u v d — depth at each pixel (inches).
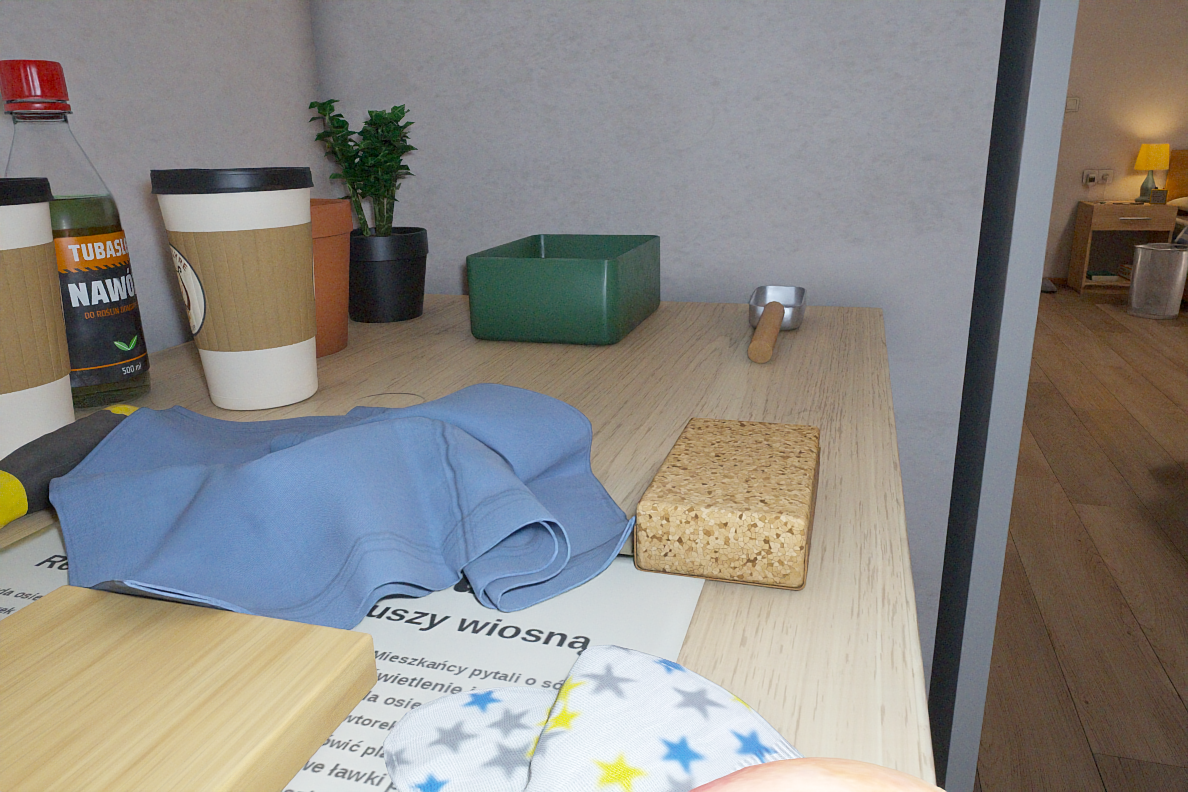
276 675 9.18
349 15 34.82
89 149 25.59
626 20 31.75
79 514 13.44
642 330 28.62
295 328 20.88
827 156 31.12
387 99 35.42
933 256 31.08
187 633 10.02
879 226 31.31
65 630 10.15
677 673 9.51
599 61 32.47
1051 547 84.09
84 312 20.53
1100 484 98.57
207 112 30.10
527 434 15.01
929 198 30.54
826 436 18.19
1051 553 82.91
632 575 12.55
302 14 34.79
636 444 18.01
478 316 27.35
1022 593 75.94
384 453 13.32
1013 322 30.96
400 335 28.81
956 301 31.31
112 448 15.98
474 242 36.20
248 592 12.11
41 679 9.22
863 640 10.87
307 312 21.20
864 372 22.95
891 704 9.64
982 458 33.20
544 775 7.83
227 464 13.53
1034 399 129.87
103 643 9.86
